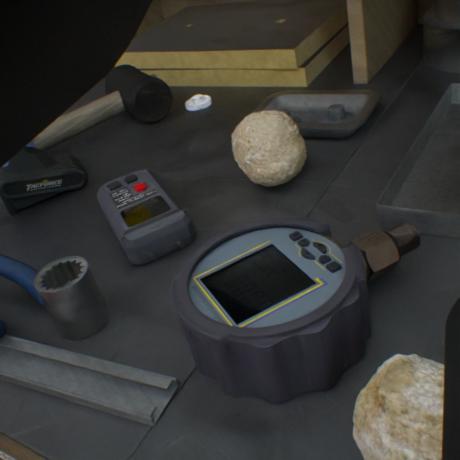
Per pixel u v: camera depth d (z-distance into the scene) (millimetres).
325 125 557
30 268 465
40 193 593
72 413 359
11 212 595
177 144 646
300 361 315
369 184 492
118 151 668
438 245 408
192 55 759
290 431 313
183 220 469
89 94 862
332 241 361
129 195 518
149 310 423
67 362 387
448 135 526
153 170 607
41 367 396
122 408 343
